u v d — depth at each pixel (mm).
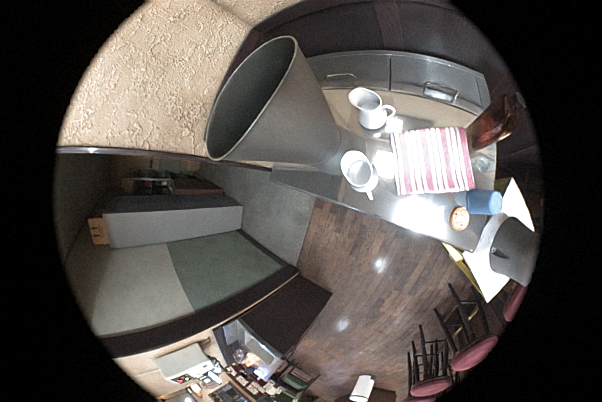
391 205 323
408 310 786
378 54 291
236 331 738
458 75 145
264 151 237
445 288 622
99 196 820
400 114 292
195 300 690
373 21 177
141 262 682
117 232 596
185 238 1302
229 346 742
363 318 1019
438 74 190
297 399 696
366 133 353
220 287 914
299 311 940
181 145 322
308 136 260
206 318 586
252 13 211
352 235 1140
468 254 248
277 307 937
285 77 136
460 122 188
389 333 836
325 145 332
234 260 1313
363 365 891
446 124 217
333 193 415
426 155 257
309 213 1370
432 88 217
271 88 290
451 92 182
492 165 136
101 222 440
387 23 161
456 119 194
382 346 837
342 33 274
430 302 679
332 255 1238
